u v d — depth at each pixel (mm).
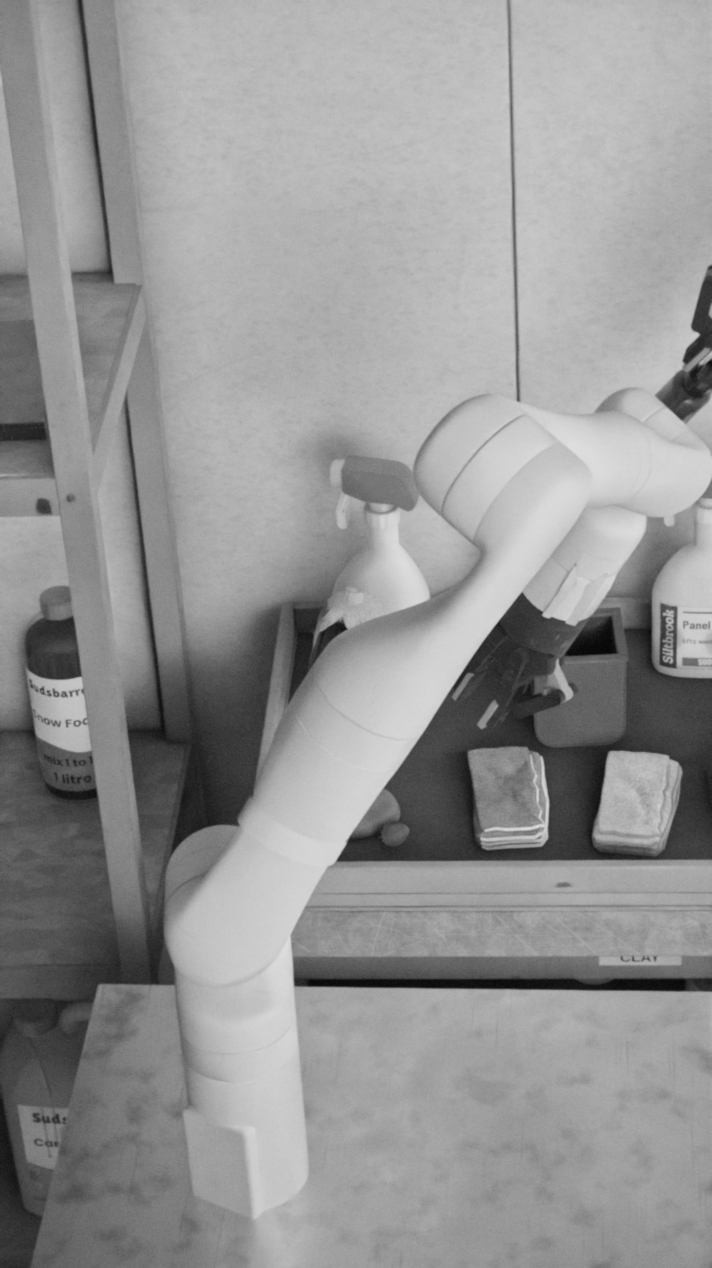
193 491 2732
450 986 2802
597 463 1915
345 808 1893
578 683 2519
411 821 2478
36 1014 2939
